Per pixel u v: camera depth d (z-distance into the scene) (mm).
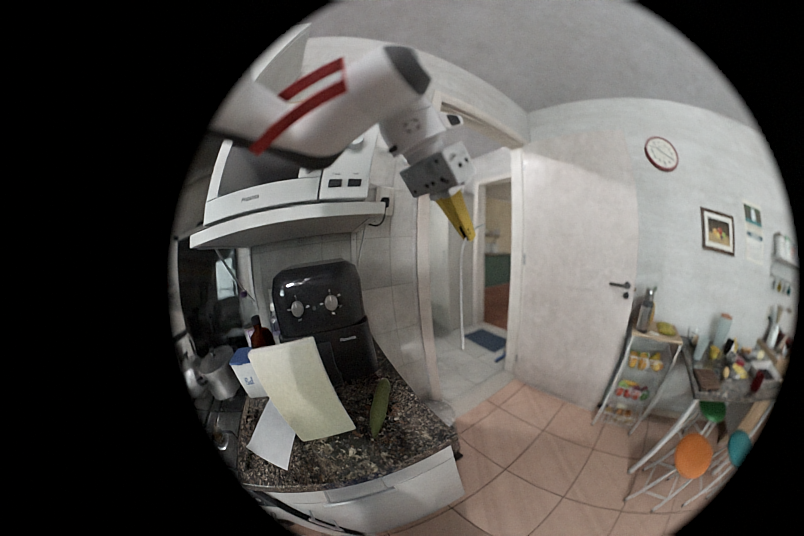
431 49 418
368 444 196
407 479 221
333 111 70
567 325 1240
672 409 619
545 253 1310
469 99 807
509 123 1112
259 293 285
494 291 5042
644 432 633
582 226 1077
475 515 346
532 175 1270
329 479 74
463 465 725
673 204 661
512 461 755
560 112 1053
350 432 206
